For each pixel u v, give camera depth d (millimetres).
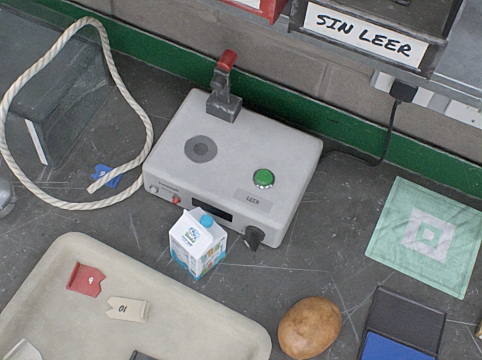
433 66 589
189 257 891
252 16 674
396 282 960
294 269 961
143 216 991
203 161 950
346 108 1040
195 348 884
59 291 915
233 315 881
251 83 1068
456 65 632
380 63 647
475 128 947
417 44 574
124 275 927
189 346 885
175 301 909
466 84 620
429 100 912
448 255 989
